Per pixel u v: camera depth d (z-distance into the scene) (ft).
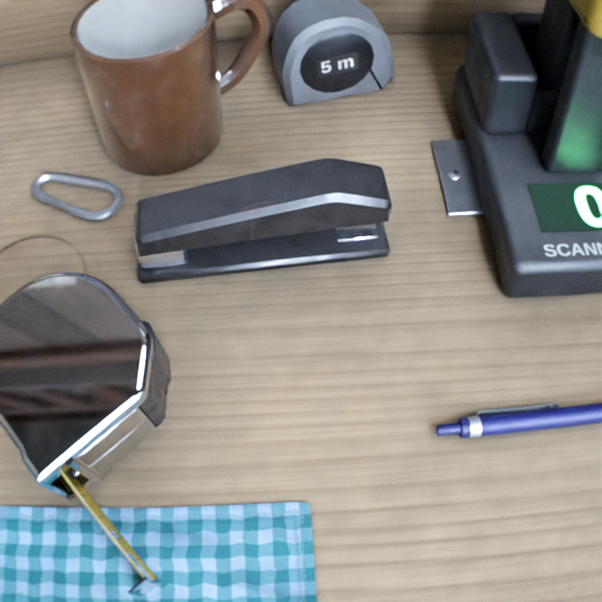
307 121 1.581
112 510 1.124
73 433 1.027
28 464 1.012
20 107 1.635
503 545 1.092
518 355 1.271
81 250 1.403
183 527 1.110
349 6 1.483
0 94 1.665
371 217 1.291
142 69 1.259
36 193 1.463
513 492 1.138
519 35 1.371
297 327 1.307
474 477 1.154
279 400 1.232
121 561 1.077
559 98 1.252
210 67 1.365
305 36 1.456
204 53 1.319
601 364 1.258
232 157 1.526
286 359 1.273
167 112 1.359
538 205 1.322
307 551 1.090
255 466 1.170
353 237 1.373
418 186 1.479
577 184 1.350
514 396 1.229
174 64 1.277
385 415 1.215
